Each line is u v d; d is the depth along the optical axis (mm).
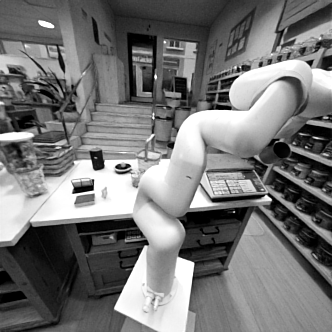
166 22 4527
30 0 2679
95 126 2854
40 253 699
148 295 429
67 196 673
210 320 910
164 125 2521
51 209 593
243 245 1410
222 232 872
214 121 286
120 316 897
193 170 289
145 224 362
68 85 5114
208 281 1106
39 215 561
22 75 4761
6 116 3155
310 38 1526
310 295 1070
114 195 704
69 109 2793
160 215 363
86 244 747
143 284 481
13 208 584
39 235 695
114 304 947
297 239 1285
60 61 2195
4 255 522
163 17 4304
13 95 4856
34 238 662
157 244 326
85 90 2775
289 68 227
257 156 1819
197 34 4709
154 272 389
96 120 3075
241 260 1273
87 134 2741
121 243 795
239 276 1154
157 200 334
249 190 731
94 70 3000
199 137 313
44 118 4942
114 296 984
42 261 712
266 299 1029
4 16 3351
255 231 1577
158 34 4645
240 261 1264
